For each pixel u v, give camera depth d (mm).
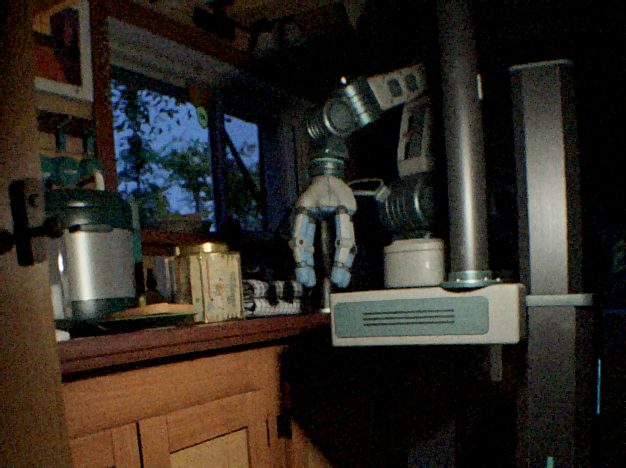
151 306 918
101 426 879
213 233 2184
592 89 5661
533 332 912
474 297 873
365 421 1594
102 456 858
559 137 839
